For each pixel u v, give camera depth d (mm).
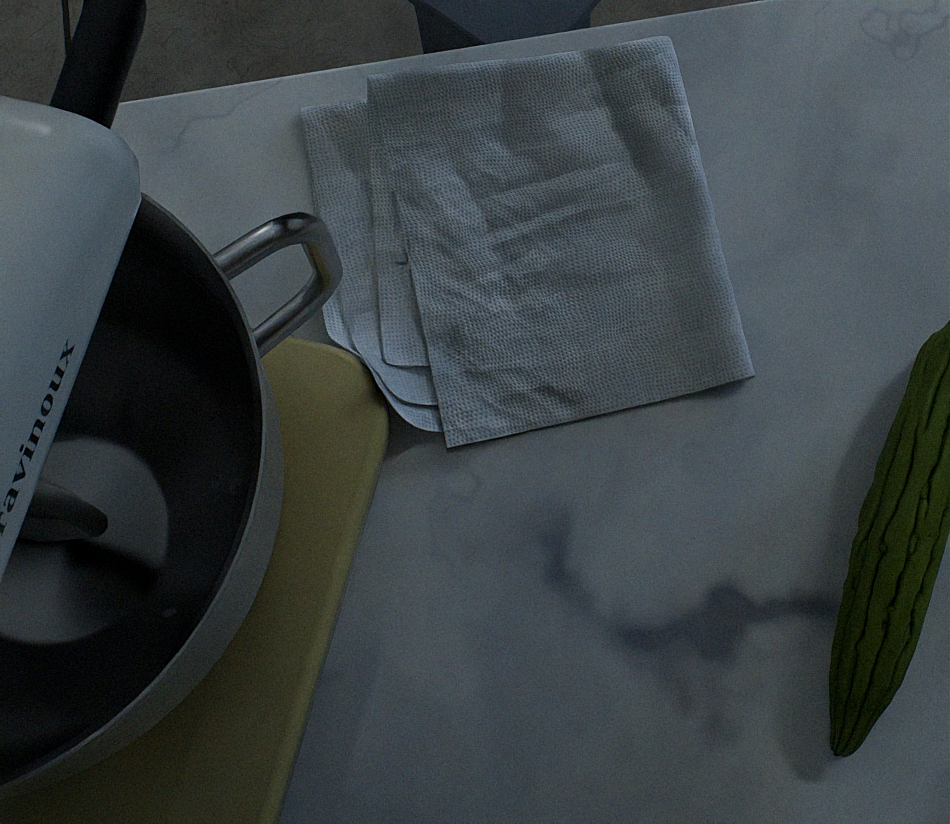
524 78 730
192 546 595
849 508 667
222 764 582
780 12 762
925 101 747
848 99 745
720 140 733
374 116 720
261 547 502
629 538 657
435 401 671
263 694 593
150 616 586
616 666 636
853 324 700
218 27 1758
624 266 700
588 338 686
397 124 719
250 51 1749
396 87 721
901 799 622
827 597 652
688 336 687
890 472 641
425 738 621
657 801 616
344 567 619
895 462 642
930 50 758
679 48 751
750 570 654
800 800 620
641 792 617
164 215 505
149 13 1760
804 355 693
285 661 598
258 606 605
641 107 728
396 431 669
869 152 735
